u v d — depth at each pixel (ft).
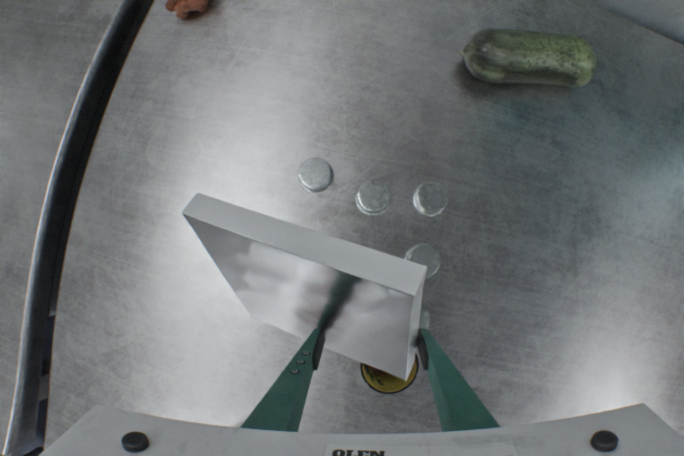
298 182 1.219
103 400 1.156
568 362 1.191
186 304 1.187
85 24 1.163
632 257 1.219
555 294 1.206
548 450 0.225
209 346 1.179
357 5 1.267
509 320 1.198
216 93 1.236
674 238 1.228
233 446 0.243
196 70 1.242
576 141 1.244
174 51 1.247
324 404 1.172
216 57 1.246
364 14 1.265
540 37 1.101
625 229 1.226
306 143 1.228
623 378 1.188
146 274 1.191
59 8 1.168
